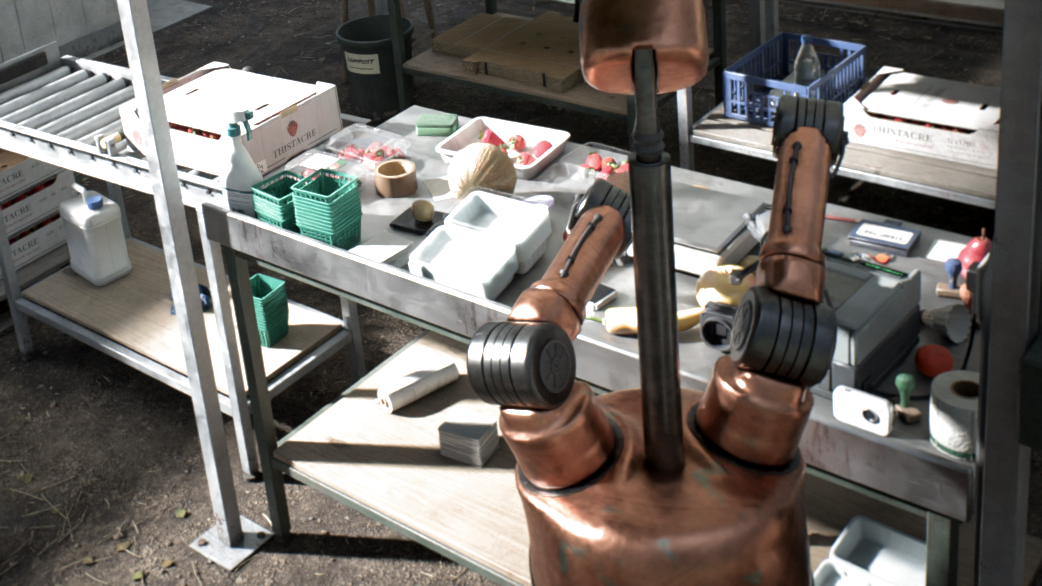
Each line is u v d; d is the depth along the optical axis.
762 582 1.680
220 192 3.218
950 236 2.588
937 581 2.024
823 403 2.172
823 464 2.072
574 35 5.176
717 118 4.524
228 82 3.548
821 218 1.839
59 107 3.921
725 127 4.453
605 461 1.802
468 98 5.683
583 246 1.918
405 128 3.376
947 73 5.308
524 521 2.863
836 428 2.033
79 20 6.713
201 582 3.202
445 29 6.496
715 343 2.341
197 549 3.299
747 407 1.764
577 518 1.745
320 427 3.257
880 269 2.242
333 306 4.277
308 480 3.122
